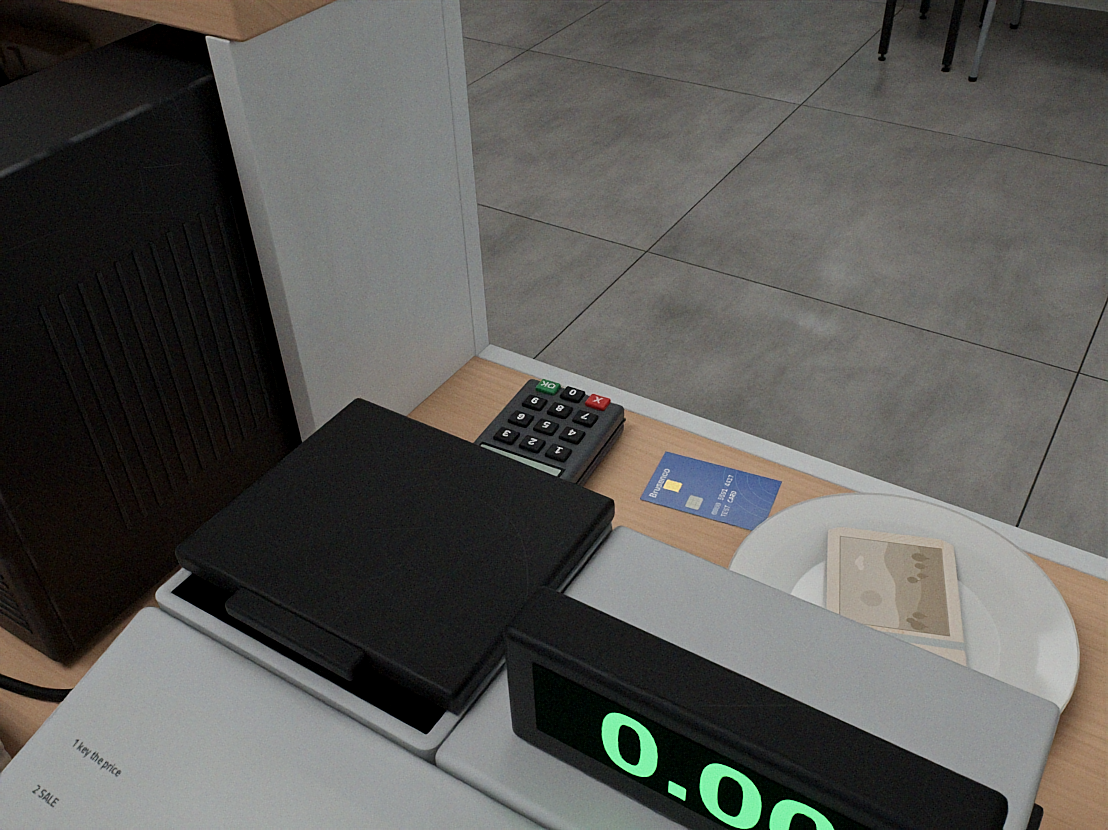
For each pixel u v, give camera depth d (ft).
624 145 9.357
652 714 1.049
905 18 11.598
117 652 1.380
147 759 1.277
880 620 2.036
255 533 1.453
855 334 7.028
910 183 8.641
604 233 8.167
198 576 1.475
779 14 11.821
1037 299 7.280
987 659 1.992
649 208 8.453
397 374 2.554
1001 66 10.472
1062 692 1.878
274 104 1.940
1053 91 9.967
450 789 1.196
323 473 1.544
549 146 9.389
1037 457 6.040
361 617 1.332
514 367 2.792
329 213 2.162
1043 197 8.390
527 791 1.185
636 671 1.067
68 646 2.052
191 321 2.056
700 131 9.531
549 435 2.434
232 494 2.318
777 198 8.515
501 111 10.009
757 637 1.342
